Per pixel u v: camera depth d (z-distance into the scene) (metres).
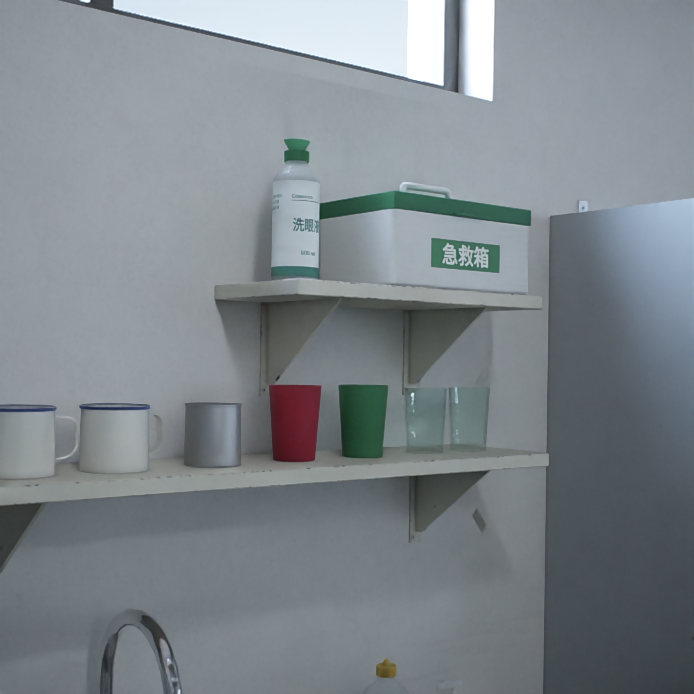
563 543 2.072
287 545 1.726
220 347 1.648
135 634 1.559
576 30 2.167
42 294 1.471
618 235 1.985
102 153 1.526
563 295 2.084
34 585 1.465
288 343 1.650
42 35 1.471
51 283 1.479
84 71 1.509
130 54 1.554
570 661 2.053
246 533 1.677
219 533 1.647
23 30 1.455
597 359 2.017
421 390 1.906
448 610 1.947
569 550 2.060
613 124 2.241
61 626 1.489
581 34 2.177
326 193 1.774
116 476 1.333
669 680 1.880
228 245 1.657
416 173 1.898
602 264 2.012
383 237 1.607
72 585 1.499
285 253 1.579
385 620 1.854
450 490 1.822
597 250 2.022
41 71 1.470
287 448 1.556
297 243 1.577
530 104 2.083
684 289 1.872
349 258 1.670
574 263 2.065
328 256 1.712
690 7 2.411
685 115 2.399
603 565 1.996
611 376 1.991
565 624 2.064
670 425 1.889
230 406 1.471
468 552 1.979
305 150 1.601
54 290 1.482
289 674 1.729
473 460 1.677
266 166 1.700
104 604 1.529
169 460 1.551
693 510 1.849
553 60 2.124
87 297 1.512
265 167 1.699
